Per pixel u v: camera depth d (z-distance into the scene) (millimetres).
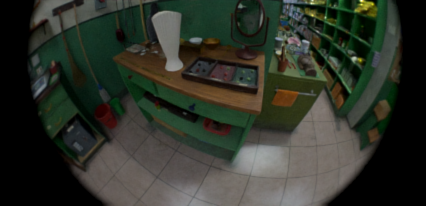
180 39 830
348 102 677
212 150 754
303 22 2654
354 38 744
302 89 668
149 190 341
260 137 889
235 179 534
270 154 701
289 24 4388
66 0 366
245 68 496
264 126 957
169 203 275
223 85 392
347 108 697
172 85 408
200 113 442
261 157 693
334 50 1268
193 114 762
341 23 1060
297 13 3200
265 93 799
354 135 394
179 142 859
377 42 314
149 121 941
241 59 585
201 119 730
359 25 643
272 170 549
